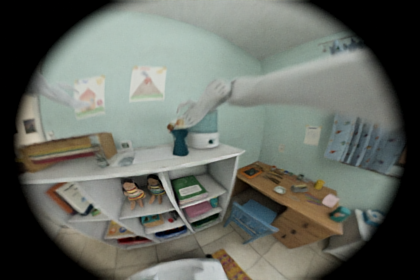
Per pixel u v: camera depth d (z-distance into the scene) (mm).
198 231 543
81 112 190
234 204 421
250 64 648
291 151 736
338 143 279
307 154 581
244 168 916
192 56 390
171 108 472
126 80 277
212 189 510
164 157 291
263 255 226
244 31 289
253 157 1068
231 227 586
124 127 362
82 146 141
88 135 150
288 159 770
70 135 173
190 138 405
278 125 834
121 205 258
